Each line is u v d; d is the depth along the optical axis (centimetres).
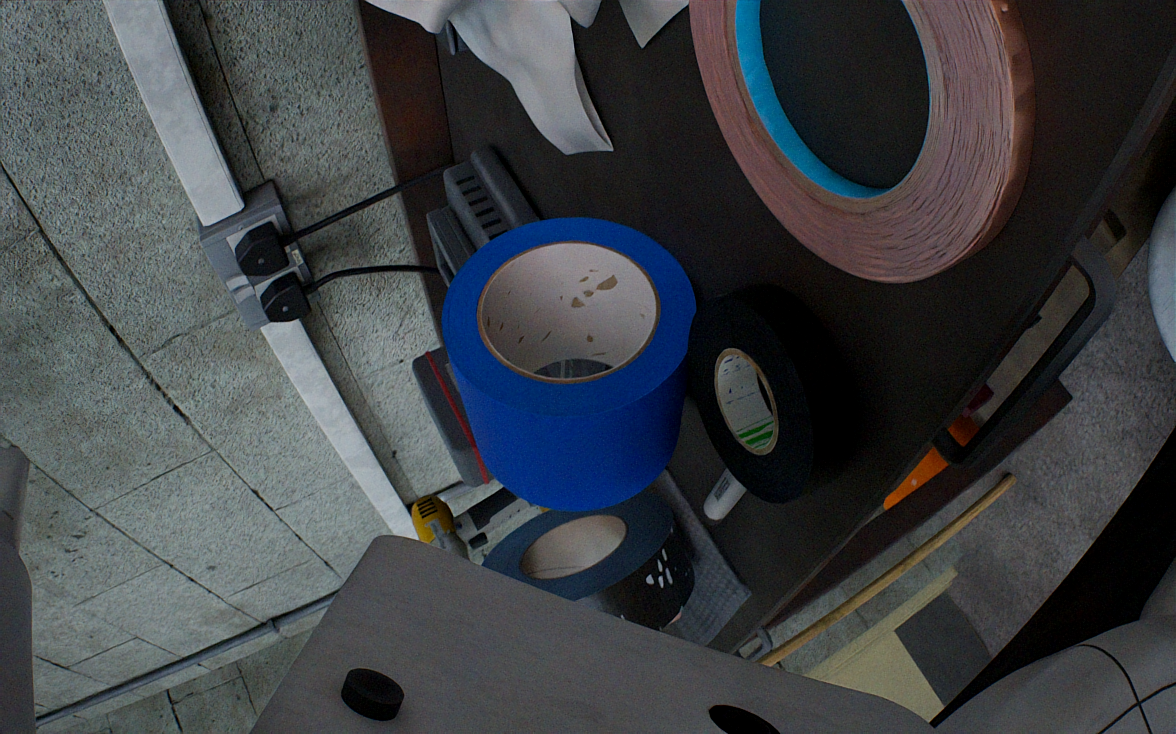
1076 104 12.2
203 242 58.9
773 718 7.2
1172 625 10.5
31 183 46.4
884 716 8.4
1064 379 115.7
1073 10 11.0
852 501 28.2
